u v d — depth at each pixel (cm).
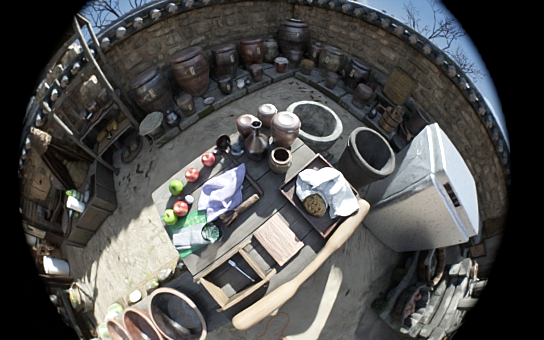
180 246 57.3
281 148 68.2
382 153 81.4
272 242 59.2
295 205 64.7
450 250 82.9
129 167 146.2
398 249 93.6
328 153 139.9
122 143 158.9
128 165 147.6
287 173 76.0
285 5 157.9
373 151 88.1
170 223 58.7
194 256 57.4
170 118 144.8
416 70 101.1
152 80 113.5
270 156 68.2
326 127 113.6
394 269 94.5
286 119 68.7
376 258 103.0
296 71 220.5
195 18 112.9
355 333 68.2
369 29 114.9
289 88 207.3
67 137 73.1
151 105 133.2
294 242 59.1
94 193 89.3
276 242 59.2
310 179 62.6
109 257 93.0
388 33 96.5
